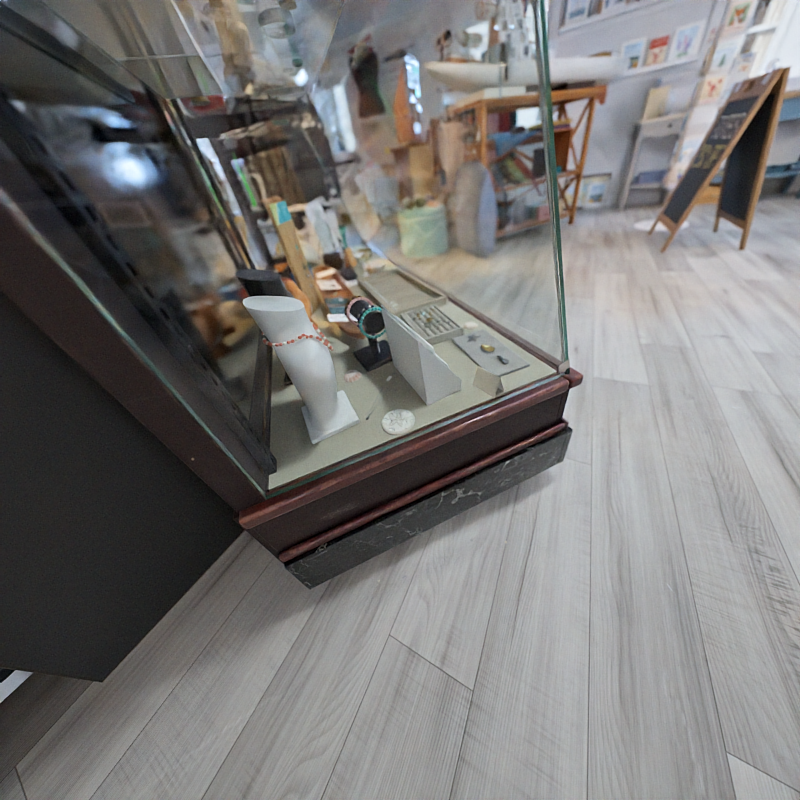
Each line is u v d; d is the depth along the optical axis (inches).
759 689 18.14
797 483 27.53
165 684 22.27
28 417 16.88
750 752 16.42
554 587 23.73
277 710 20.33
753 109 60.73
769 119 61.96
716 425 33.87
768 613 20.79
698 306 55.53
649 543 25.28
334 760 18.24
